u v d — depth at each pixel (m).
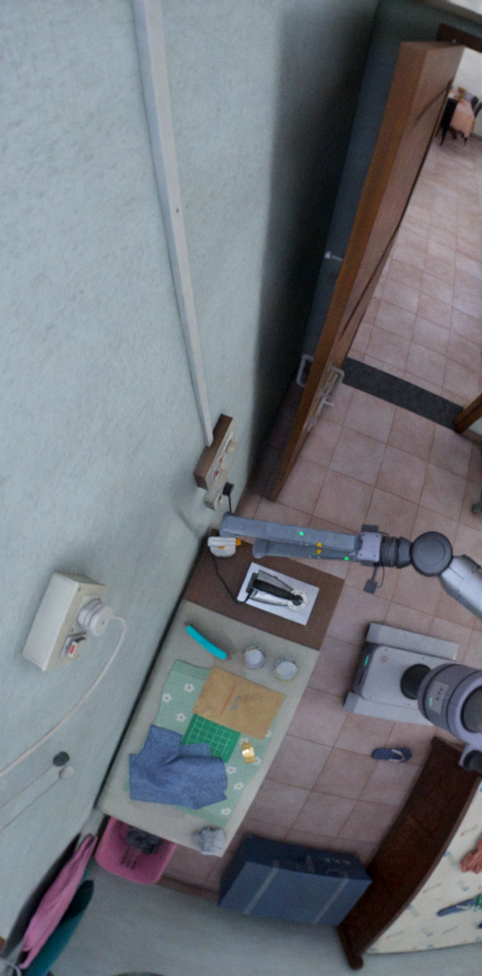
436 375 2.488
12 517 0.269
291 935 1.128
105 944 0.763
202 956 0.854
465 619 2.008
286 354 1.640
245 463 1.711
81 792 0.788
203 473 0.819
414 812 1.523
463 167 3.672
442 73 0.348
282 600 1.215
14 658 0.325
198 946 0.929
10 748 0.347
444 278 2.811
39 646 0.342
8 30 0.059
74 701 0.548
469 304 2.732
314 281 1.597
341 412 2.374
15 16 0.054
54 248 0.196
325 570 2.092
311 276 1.432
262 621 1.265
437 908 1.001
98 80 0.131
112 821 1.380
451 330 2.626
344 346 1.317
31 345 0.221
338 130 0.751
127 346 0.349
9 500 0.259
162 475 0.621
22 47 0.074
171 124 0.207
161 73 0.158
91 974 0.528
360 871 1.354
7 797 0.351
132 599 0.709
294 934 1.139
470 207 3.278
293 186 0.628
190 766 1.056
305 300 1.550
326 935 1.139
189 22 0.141
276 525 0.764
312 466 2.265
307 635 1.252
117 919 0.978
